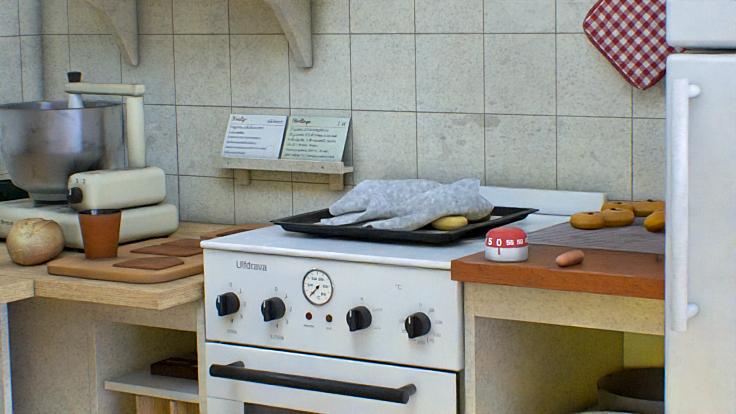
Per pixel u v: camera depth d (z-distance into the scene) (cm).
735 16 216.8
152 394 294.0
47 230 301.7
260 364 274.4
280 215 341.1
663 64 286.1
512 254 245.6
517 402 266.4
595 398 291.6
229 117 345.4
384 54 322.3
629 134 295.7
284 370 271.8
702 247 223.3
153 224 324.4
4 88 363.3
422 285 255.6
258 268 273.0
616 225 266.2
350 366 264.3
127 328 304.8
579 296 242.3
